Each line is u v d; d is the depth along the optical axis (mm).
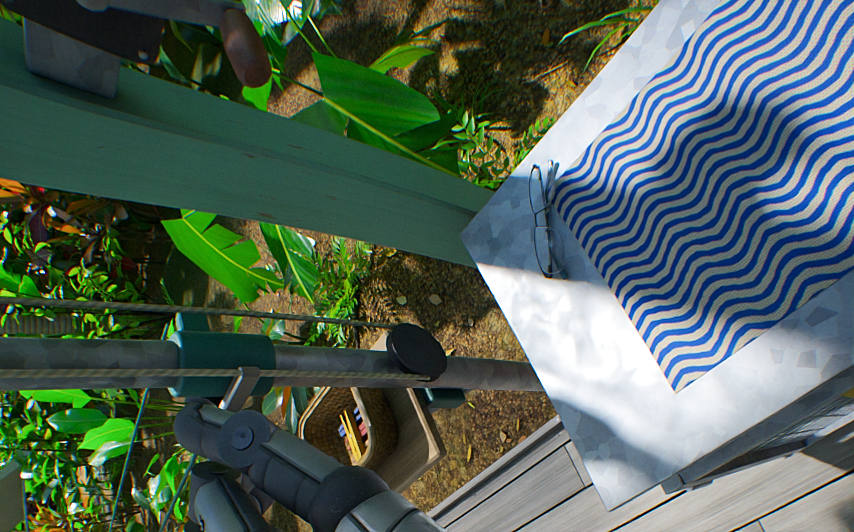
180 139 418
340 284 2544
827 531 1058
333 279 2512
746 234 400
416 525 124
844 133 337
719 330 428
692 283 441
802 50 350
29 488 5236
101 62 353
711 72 399
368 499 129
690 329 448
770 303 393
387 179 575
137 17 320
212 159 450
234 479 157
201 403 152
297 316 517
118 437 3008
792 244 374
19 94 335
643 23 436
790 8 352
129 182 433
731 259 412
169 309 431
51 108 351
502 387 737
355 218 595
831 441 1040
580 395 542
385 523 123
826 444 1048
